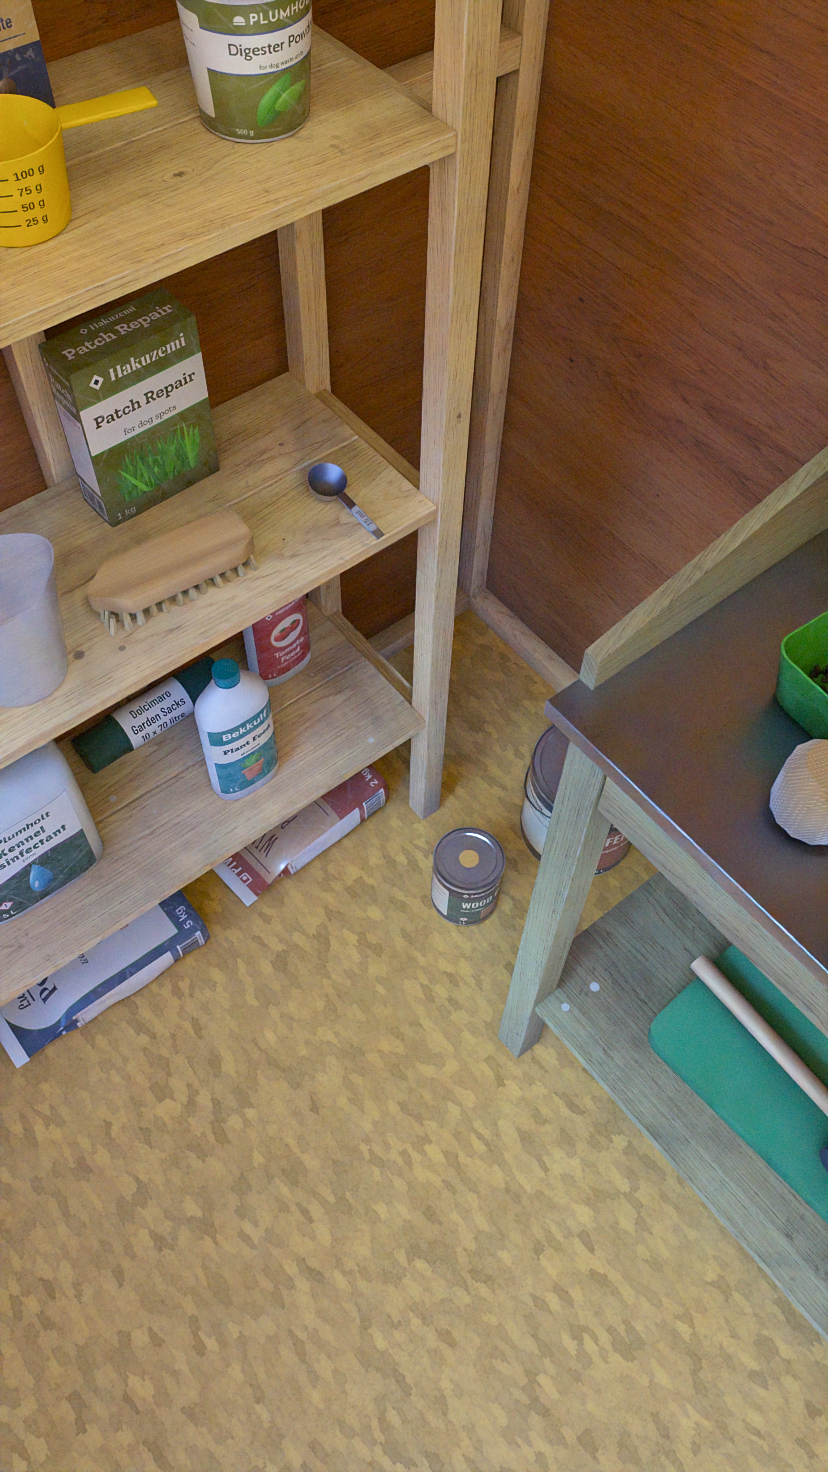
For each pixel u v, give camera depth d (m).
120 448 1.231
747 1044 1.505
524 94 1.406
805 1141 1.439
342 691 1.730
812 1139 1.441
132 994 1.776
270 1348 1.517
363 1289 1.558
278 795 1.629
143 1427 1.465
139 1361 1.505
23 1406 1.474
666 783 0.976
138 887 1.546
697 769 0.984
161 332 1.167
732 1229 1.408
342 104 0.988
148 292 1.296
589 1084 1.717
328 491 1.343
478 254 1.086
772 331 1.328
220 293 1.362
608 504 1.749
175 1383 1.492
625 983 1.573
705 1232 1.608
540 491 1.876
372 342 1.587
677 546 1.670
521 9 1.324
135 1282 1.556
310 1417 1.475
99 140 0.949
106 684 1.188
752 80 1.180
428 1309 1.547
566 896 1.267
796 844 0.947
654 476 1.629
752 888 0.924
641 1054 1.520
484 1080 1.717
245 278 1.371
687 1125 1.471
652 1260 1.587
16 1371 1.496
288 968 1.805
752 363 1.377
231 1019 1.758
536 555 1.988
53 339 1.154
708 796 0.970
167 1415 1.473
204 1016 1.760
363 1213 1.611
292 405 1.425
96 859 1.545
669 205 1.352
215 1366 1.504
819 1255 1.391
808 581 1.103
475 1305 1.551
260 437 1.393
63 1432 1.460
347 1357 1.513
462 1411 1.483
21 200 0.834
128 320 1.173
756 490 1.483
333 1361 1.511
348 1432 1.468
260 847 1.854
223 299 1.371
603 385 1.614
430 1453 1.457
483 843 1.789
